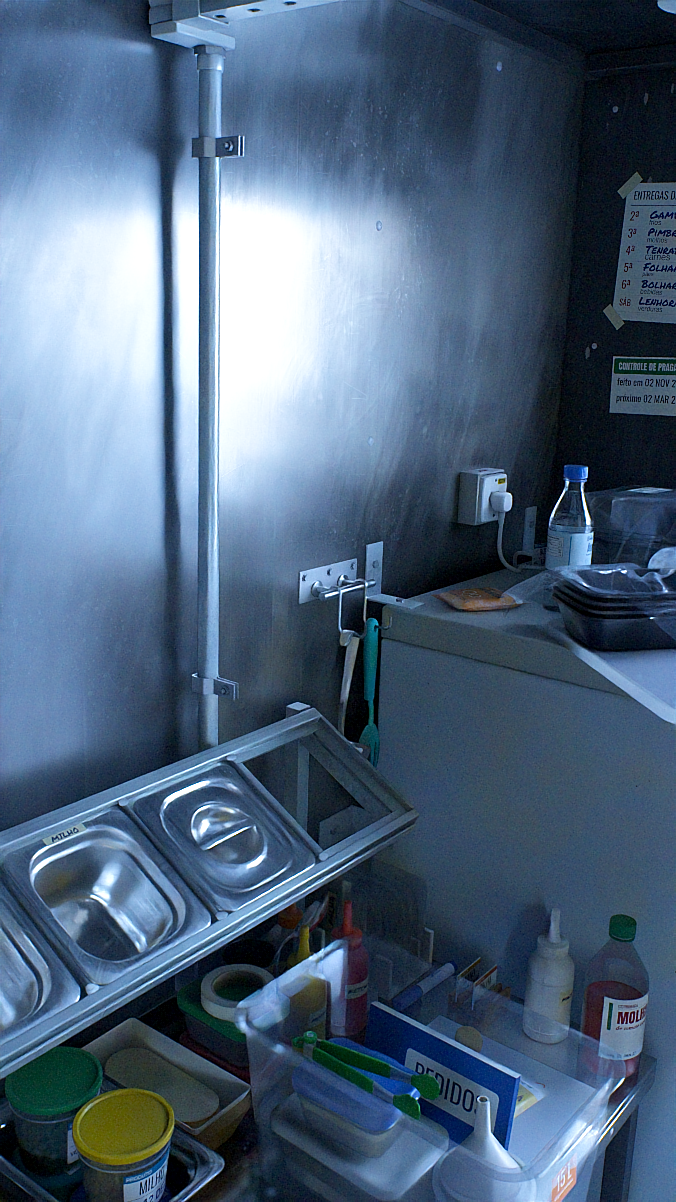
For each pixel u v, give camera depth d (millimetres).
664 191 1870
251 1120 1310
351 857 1329
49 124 1089
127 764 1333
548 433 2045
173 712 1381
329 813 1697
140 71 1164
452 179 1653
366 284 1534
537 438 2015
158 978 1075
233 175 1297
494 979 1563
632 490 1777
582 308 1998
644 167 1884
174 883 1178
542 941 1456
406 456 1689
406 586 1755
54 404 1154
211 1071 1308
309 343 1461
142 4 1151
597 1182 1579
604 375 1995
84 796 1287
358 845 1339
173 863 1196
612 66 1828
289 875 1254
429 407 1715
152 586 1313
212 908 1169
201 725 1375
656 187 1877
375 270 1545
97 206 1152
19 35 1046
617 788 1447
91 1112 1143
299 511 1507
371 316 1556
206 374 1265
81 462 1196
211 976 1357
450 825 1629
